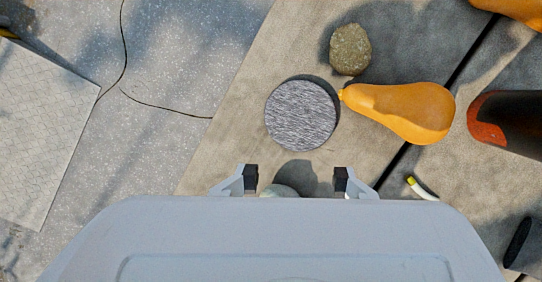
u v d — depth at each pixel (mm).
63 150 1190
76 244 103
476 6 263
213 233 118
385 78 293
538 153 199
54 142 1179
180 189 331
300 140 299
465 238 126
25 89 1115
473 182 308
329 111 292
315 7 284
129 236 113
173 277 100
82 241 104
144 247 109
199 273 103
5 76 1097
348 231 125
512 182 306
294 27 289
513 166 303
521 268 306
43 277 89
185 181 329
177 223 121
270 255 111
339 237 121
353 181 175
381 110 258
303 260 111
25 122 1148
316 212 134
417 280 107
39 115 1145
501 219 315
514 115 219
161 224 120
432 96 233
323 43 290
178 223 121
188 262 107
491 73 286
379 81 294
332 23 286
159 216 124
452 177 309
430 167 308
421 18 280
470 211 315
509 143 230
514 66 283
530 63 282
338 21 285
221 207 132
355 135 306
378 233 125
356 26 264
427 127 236
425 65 288
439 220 136
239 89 304
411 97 241
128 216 122
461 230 131
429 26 281
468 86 290
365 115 278
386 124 268
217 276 102
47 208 1254
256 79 301
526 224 305
